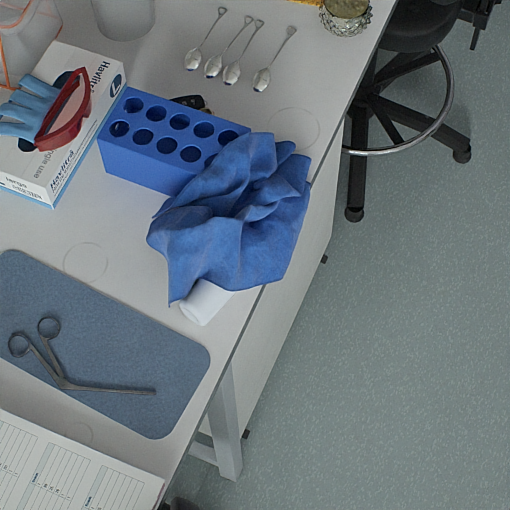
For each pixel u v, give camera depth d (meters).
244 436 2.163
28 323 1.370
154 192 1.466
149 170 1.417
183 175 1.386
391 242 2.434
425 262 2.409
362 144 2.442
